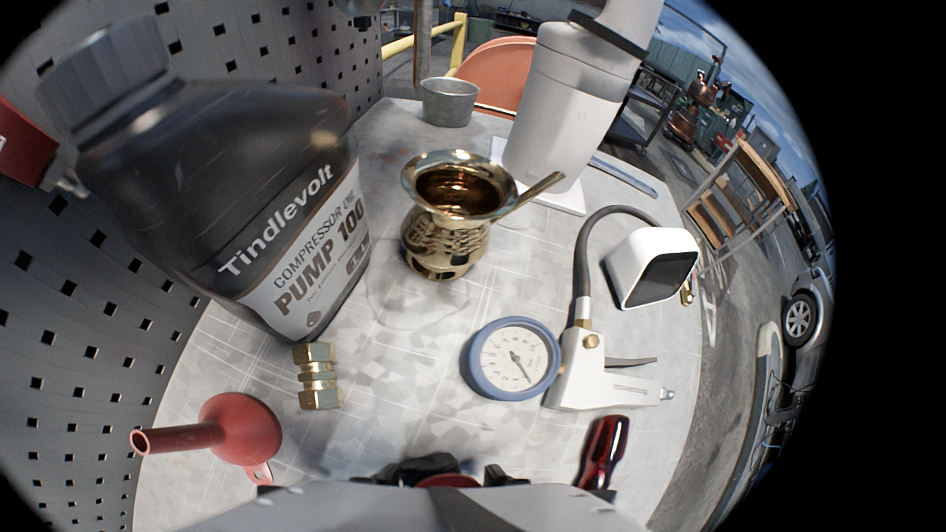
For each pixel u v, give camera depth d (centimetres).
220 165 6.7
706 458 47.1
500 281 23.2
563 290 22.5
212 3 7.6
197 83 5.4
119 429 12.6
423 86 29.9
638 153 169.6
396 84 217.6
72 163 7.2
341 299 21.3
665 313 20.4
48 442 5.0
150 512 10.8
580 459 14.7
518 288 22.8
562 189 26.4
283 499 5.1
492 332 18.1
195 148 5.7
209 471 15.0
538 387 16.0
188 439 10.4
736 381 67.8
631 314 20.8
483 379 16.4
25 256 6.5
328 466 16.1
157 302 16.8
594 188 29.2
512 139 25.2
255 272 10.5
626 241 19.2
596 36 9.0
